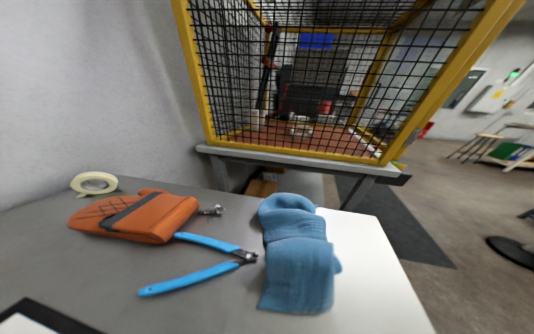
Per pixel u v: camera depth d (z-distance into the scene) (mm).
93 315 138
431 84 358
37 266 170
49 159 279
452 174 2224
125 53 347
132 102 384
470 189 1837
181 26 362
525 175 2387
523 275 899
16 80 230
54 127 276
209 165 782
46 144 272
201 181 749
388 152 474
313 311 145
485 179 2140
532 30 3014
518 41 3136
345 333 138
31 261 175
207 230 230
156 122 456
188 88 538
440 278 850
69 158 303
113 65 332
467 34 296
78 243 198
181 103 525
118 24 324
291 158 527
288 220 226
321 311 145
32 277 161
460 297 771
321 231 200
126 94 368
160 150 492
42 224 220
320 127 1090
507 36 3120
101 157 351
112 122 355
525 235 1199
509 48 3220
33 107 250
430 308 720
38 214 236
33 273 164
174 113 508
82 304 144
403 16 606
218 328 135
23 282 156
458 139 4559
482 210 1463
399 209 1383
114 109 352
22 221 222
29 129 251
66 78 275
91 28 289
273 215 232
